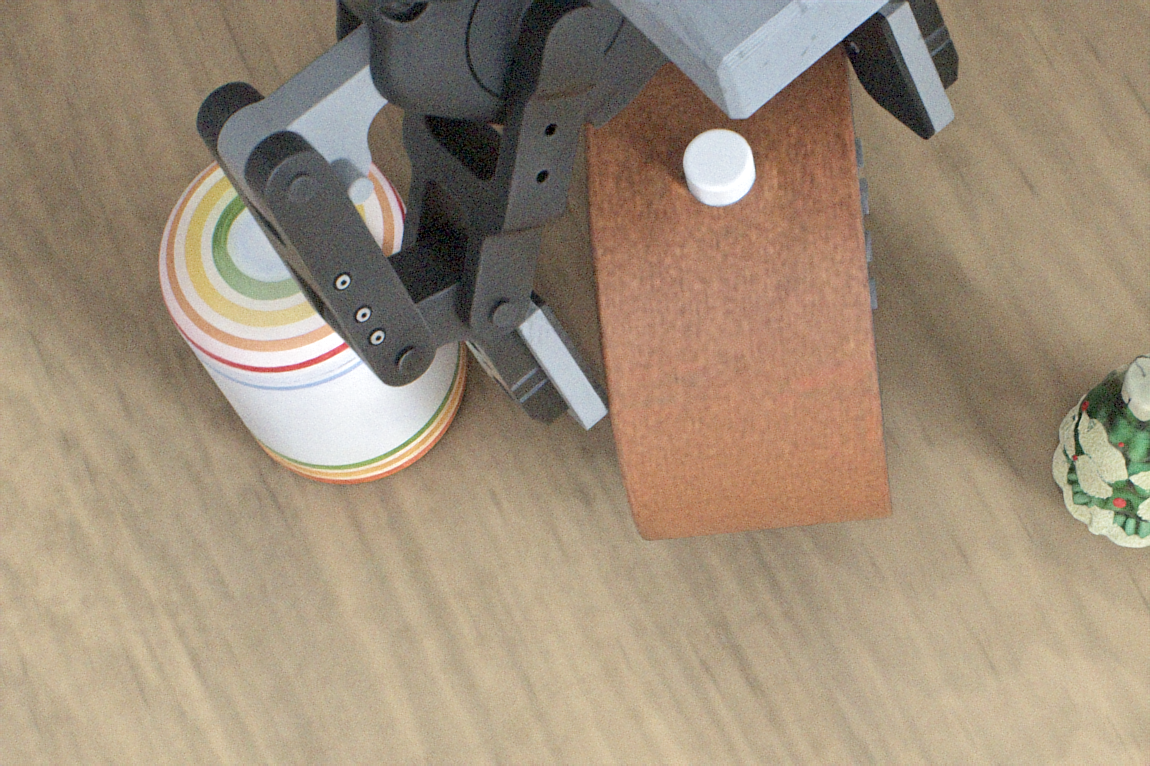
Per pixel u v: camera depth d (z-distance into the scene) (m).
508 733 0.587
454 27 0.437
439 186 0.483
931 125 0.526
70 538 0.603
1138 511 0.567
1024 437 0.599
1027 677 0.585
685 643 0.590
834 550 0.594
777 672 0.588
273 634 0.595
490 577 0.596
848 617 0.590
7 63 0.636
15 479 0.608
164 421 0.610
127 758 0.589
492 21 0.441
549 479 0.602
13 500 0.606
